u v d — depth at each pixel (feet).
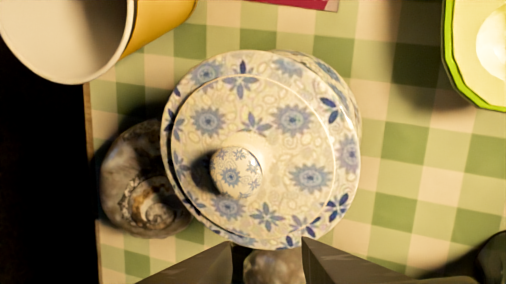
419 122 1.051
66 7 1.052
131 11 0.813
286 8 1.084
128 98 1.307
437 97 1.023
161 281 0.391
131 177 1.183
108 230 1.473
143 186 1.179
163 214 1.183
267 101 0.844
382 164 1.108
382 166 1.109
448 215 1.087
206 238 1.348
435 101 1.027
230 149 0.830
